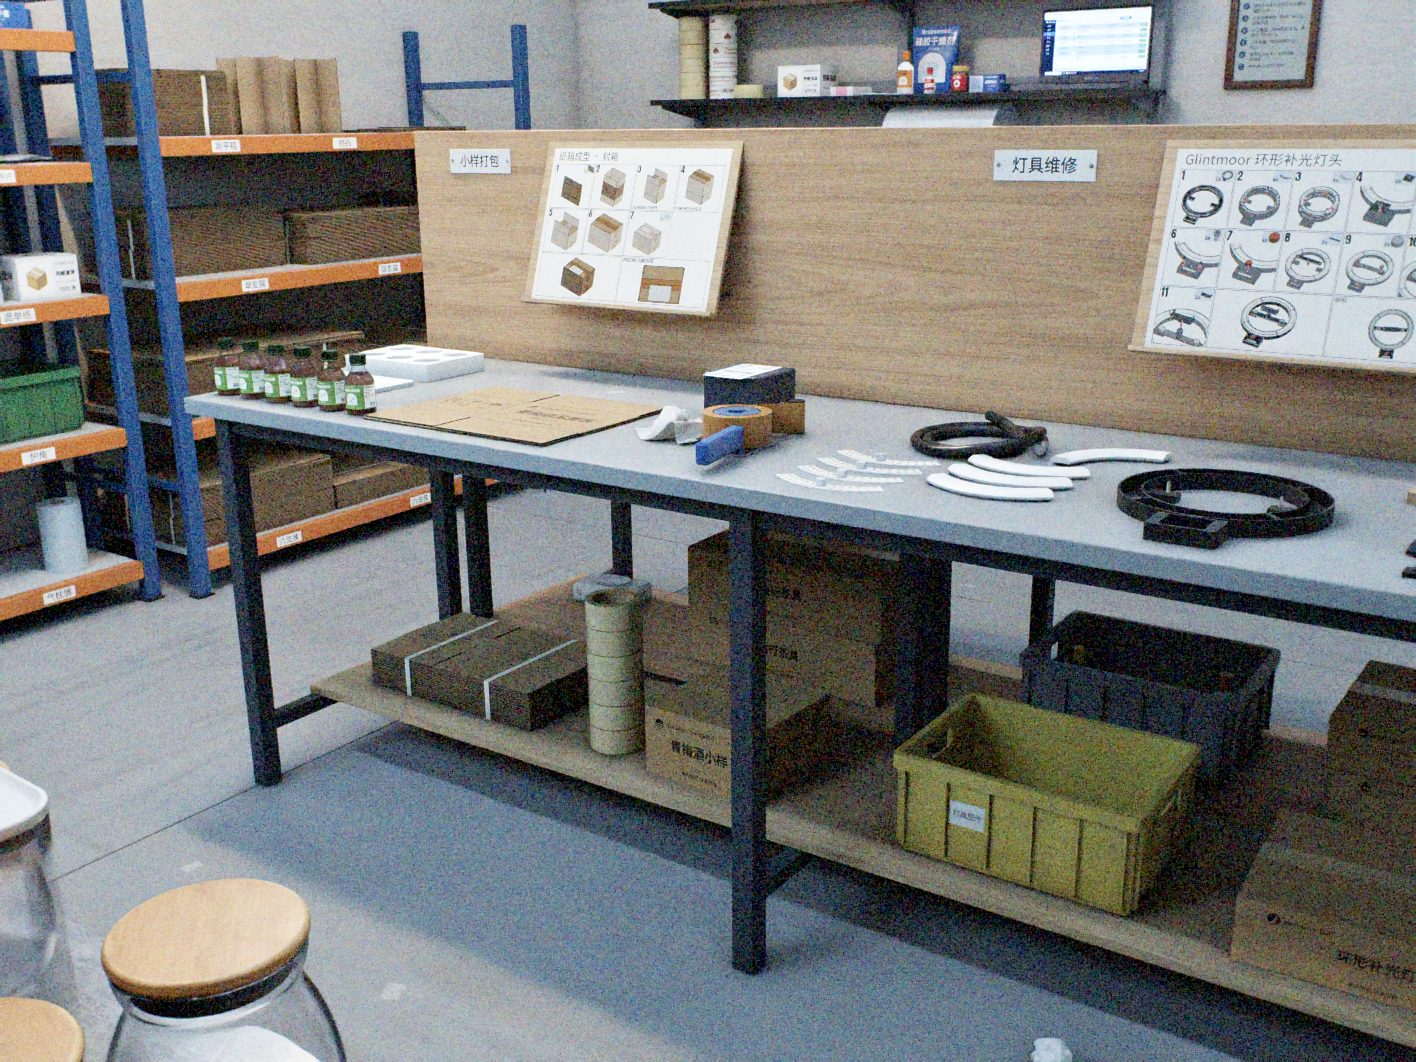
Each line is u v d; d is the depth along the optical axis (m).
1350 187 1.958
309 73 4.284
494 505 4.906
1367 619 1.545
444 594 3.197
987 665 2.994
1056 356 2.284
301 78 4.261
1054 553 1.685
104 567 3.871
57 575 3.807
